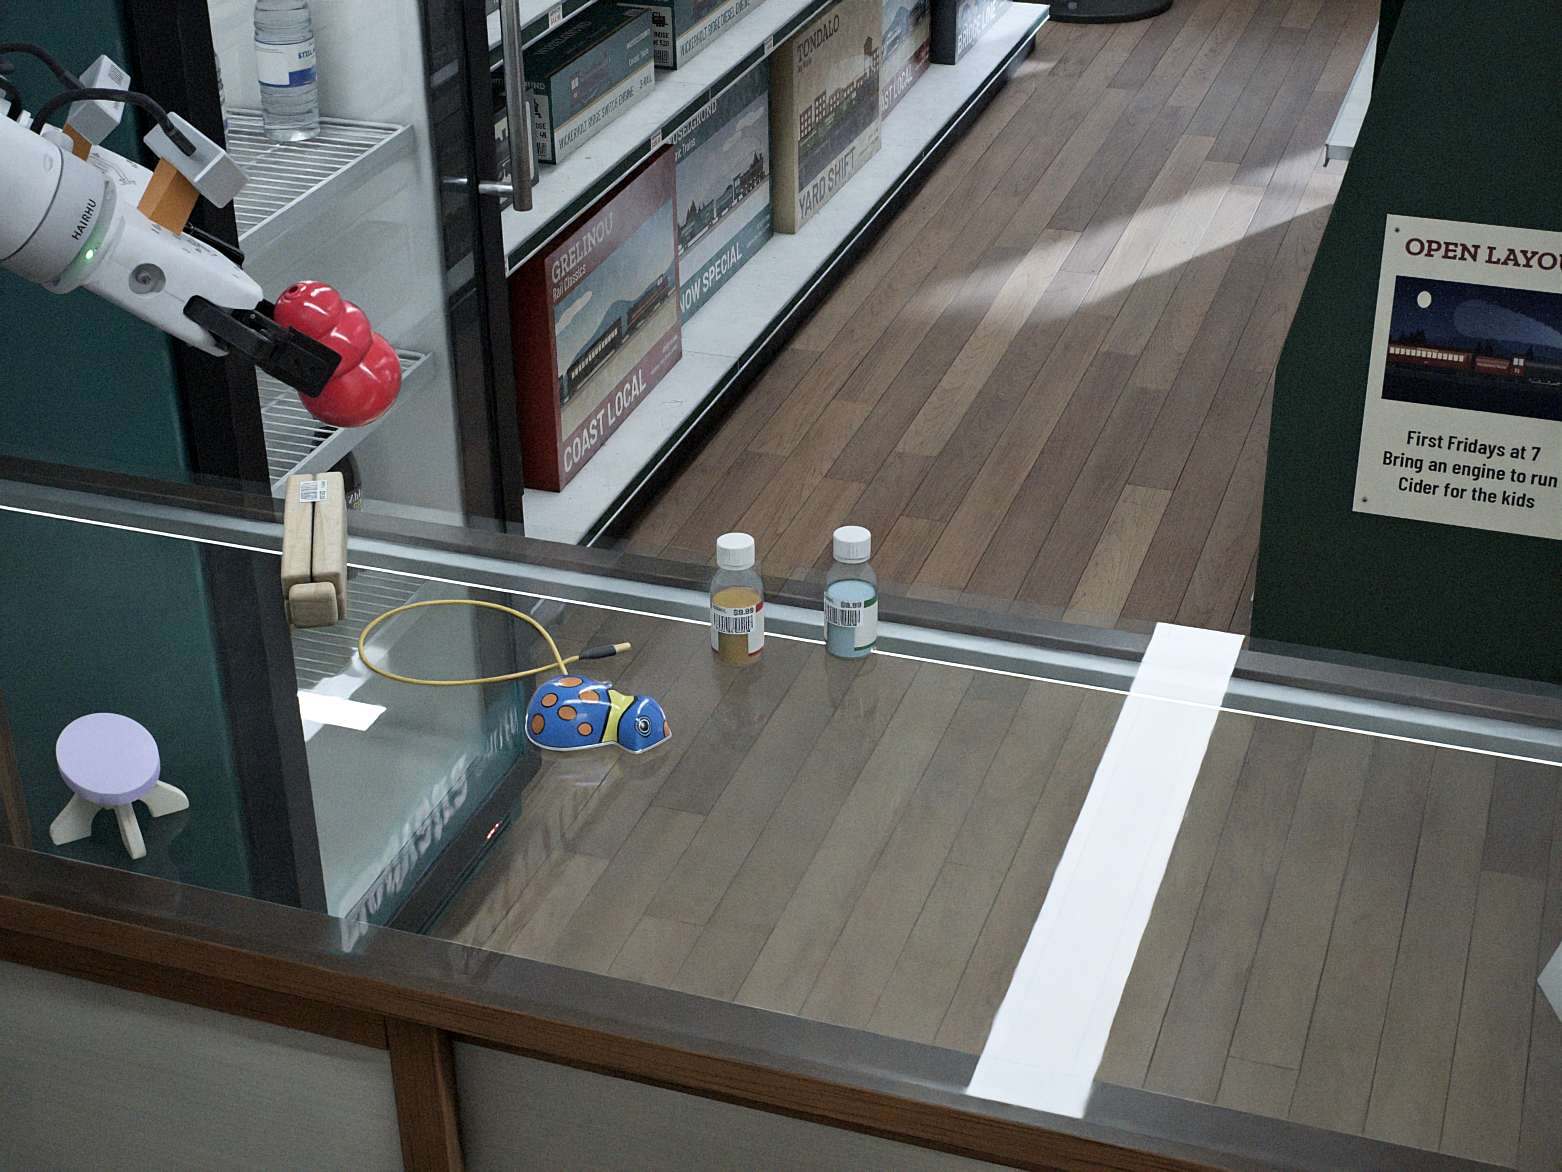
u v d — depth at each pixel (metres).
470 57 2.597
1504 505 3.230
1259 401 4.333
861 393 4.389
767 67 4.574
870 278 4.880
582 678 1.629
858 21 4.932
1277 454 3.307
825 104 4.817
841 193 4.978
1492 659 3.346
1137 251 4.992
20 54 2.121
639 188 3.921
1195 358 4.505
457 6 2.565
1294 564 3.379
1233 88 5.961
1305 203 5.231
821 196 4.888
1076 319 4.677
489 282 2.731
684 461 4.150
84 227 1.320
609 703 1.617
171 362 2.238
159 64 2.077
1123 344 4.568
